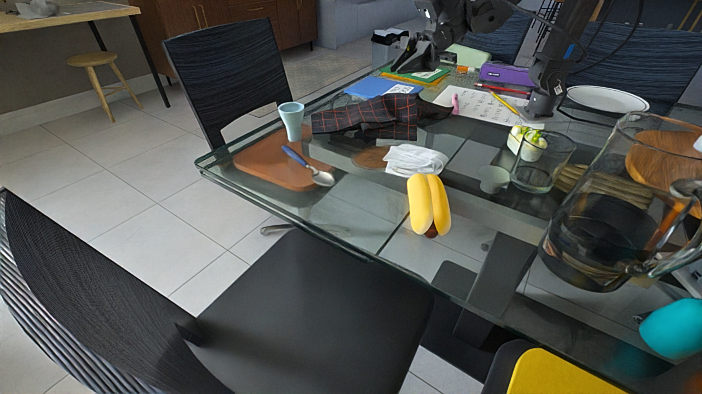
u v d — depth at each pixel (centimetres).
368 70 349.8
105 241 147.0
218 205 167.4
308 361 60.5
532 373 56.7
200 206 166.8
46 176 188.4
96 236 149.5
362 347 62.7
